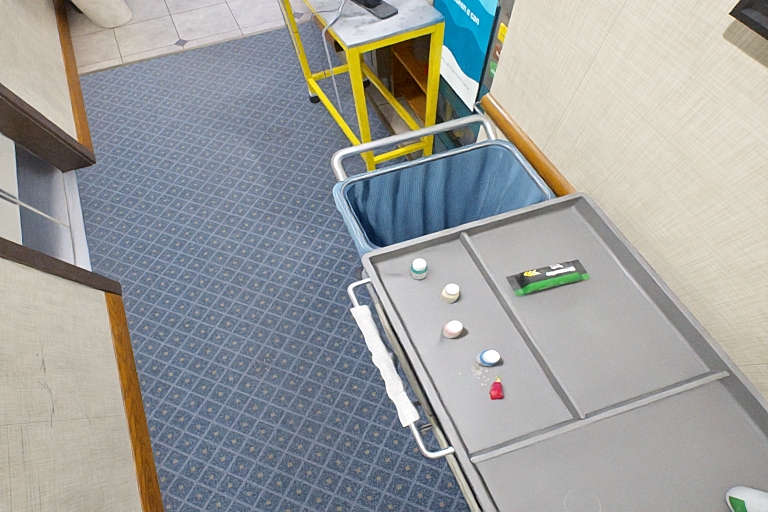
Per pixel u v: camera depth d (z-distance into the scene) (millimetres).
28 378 1216
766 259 602
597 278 798
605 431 674
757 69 501
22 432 1117
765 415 640
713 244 674
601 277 798
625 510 623
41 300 1412
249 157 2220
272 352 1723
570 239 840
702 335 691
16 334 1249
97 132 2358
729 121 560
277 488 1492
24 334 1277
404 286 809
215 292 1862
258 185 2130
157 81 2535
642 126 697
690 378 699
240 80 2505
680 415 680
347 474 1502
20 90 1907
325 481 1495
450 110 1861
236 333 1768
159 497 1486
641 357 726
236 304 1830
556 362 729
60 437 1225
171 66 2594
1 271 1308
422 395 1067
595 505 628
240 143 2269
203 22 2788
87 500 1210
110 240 2016
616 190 827
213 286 1876
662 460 652
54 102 2162
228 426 1597
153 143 2299
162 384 1683
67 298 1542
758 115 524
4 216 1664
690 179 658
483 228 835
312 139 2259
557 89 852
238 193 2112
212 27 2758
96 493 1252
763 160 543
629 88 686
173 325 1798
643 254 840
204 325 1792
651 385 704
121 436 1469
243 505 1472
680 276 774
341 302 1812
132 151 2278
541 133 975
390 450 1532
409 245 796
